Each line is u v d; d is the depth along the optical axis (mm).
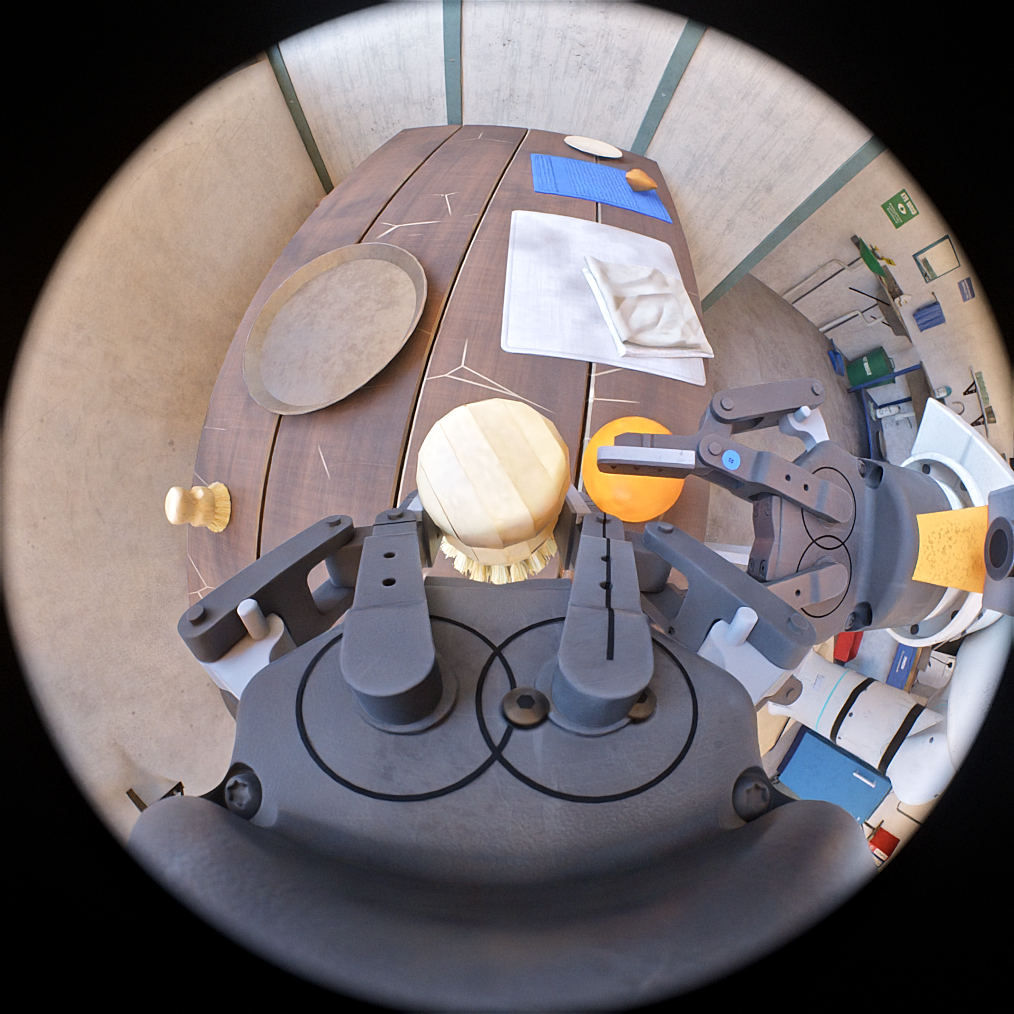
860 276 537
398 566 51
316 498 261
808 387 71
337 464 263
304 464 260
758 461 80
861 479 60
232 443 252
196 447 439
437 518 71
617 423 240
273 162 207
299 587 58
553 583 60
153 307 176
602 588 50
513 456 71
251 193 231
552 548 137
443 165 284
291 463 259
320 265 253
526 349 278
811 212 215
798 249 747
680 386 293
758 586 52
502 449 71
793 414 80
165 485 352
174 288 206
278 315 256
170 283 188
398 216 275
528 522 69
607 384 285
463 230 281
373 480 266
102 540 168
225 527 248
